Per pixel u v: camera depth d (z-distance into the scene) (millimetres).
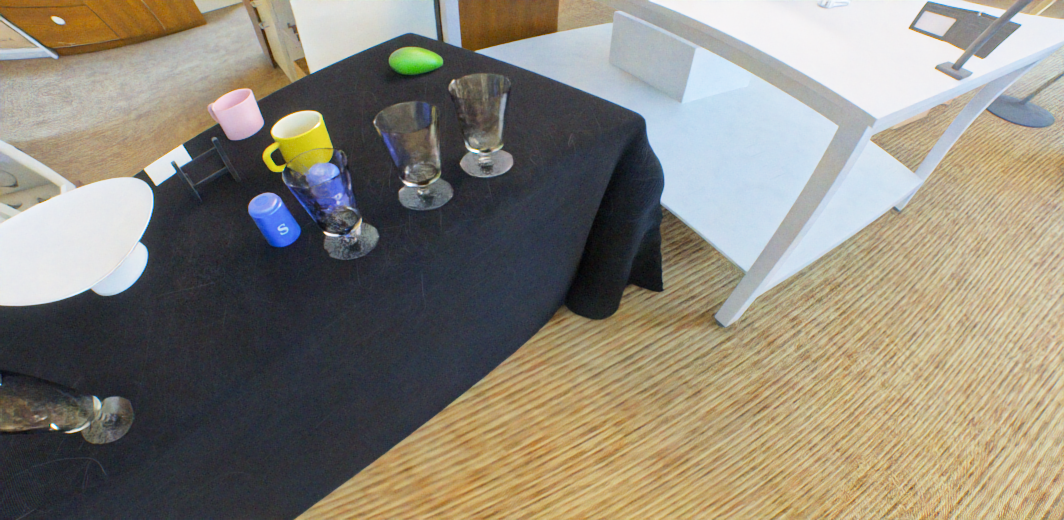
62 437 488
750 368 1359
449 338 963
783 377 1341
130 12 2555
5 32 2443
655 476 1176
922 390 1294
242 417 618
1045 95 2537
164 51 2639
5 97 2256
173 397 532
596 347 1396
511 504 1128
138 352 568
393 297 719
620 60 1805
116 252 551
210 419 559
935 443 1183
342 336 688
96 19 2506
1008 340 1395
